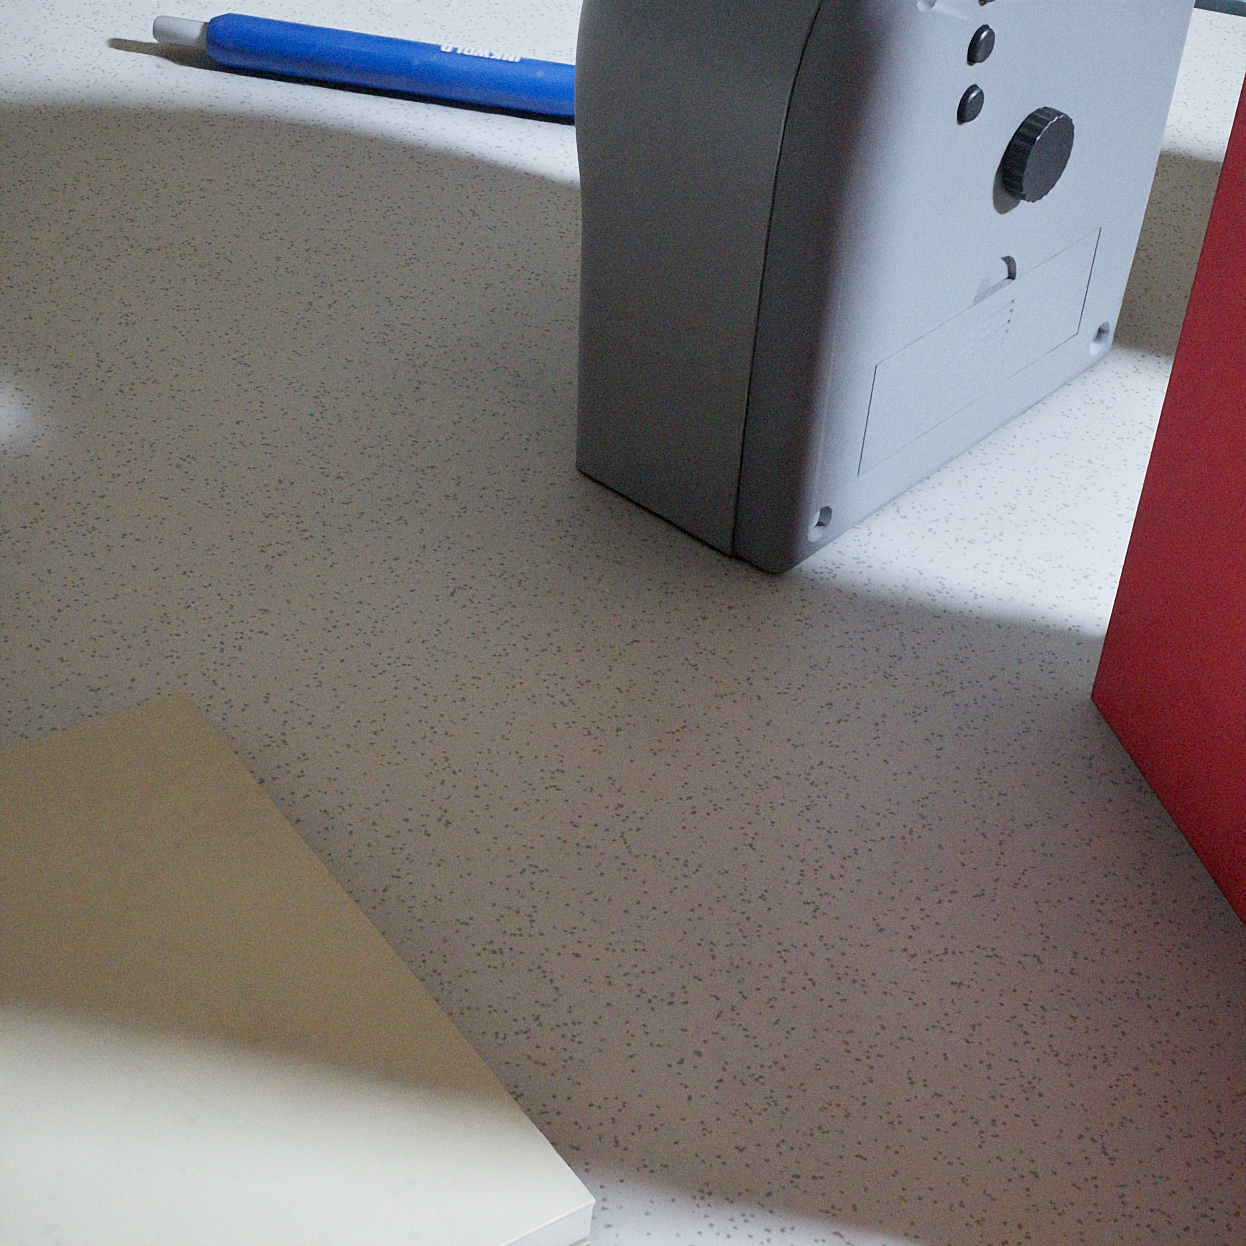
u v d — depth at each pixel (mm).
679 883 346
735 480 394
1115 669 376
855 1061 324
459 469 416
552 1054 320
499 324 451
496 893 342
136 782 340
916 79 360
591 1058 321
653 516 411
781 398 380
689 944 337
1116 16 399
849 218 363
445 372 438
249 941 319
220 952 317
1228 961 344
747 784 363
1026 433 439
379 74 508
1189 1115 322
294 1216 287
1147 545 363
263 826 335
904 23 351
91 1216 285
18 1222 283
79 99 500
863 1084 321
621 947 336
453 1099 302
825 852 354
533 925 338
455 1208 290
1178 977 341
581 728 369
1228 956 345
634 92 373
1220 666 348
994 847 358
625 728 370
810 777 365
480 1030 322
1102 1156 316
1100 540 417
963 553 411
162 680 369
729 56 361
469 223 477
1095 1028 333
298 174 485
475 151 499
